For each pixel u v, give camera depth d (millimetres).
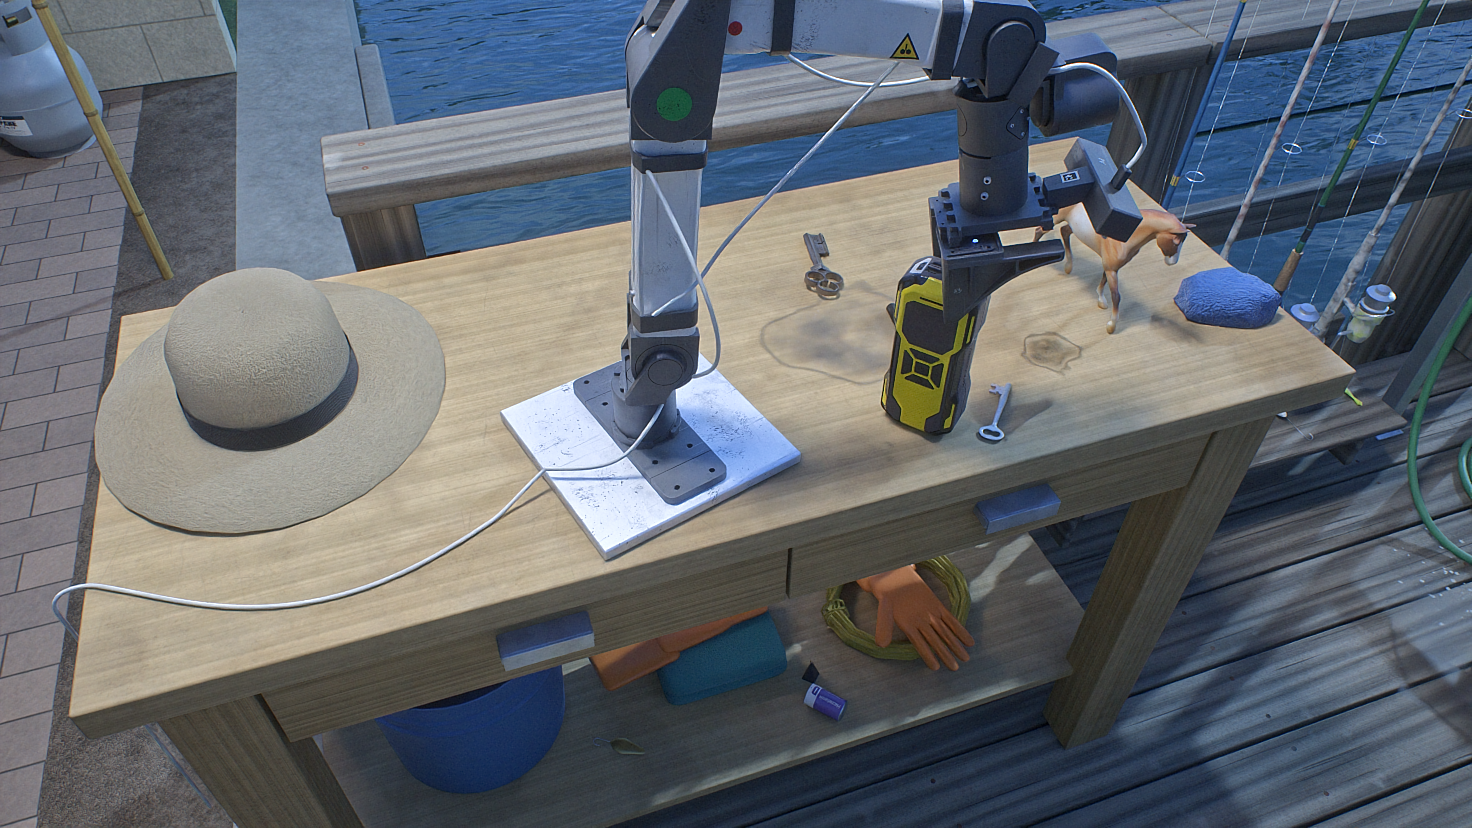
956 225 861
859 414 1071
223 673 850
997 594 1734
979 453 1030
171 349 988
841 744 1537
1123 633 1478
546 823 1451
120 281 2675
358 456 1018
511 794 1482
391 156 1242
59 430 2277
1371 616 1915
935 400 1006
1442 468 2186
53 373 2414
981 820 1635
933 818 1638
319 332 1018
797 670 1628
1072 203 867
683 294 871
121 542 950
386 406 1069
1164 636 1884
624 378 968
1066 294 1218
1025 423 1061
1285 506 2110
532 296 1218
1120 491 1208
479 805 1470
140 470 1005
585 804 1471
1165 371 1119
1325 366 1124
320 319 1027
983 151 824
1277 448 1951
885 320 1183
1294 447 1953
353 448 1024
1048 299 1212
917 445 1038
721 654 1593
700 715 1572
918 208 1353
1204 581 1973
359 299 1203
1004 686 1607
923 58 758
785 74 1398
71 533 2064
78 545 2042
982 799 1660
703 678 1563
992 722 1760
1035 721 1761
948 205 892
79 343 2493
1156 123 1573
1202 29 1499
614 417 1022
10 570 1997
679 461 990
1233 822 1632
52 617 1918
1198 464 1231
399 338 1143
